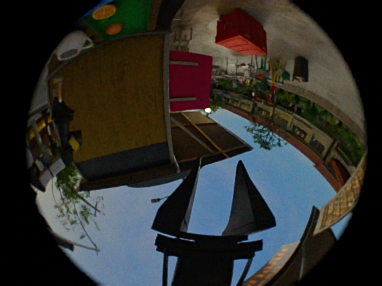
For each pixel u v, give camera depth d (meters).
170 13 0.113
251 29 0.461
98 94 0.326
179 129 1.531
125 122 0.506
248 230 0.052
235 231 0.072
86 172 0.480
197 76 0.545
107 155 0.539
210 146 1.213
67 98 0.181
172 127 1.556
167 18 0.141
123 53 0.274
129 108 0.476
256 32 0.493
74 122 0.288
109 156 0.552
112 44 0.198
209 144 1.260
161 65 0.419
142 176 0.744
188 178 0.083
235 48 0.871
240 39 0.587
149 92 0.483
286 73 1.751
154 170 0.806
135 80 0.405
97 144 0.461
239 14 0.314
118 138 0.531
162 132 0.666
